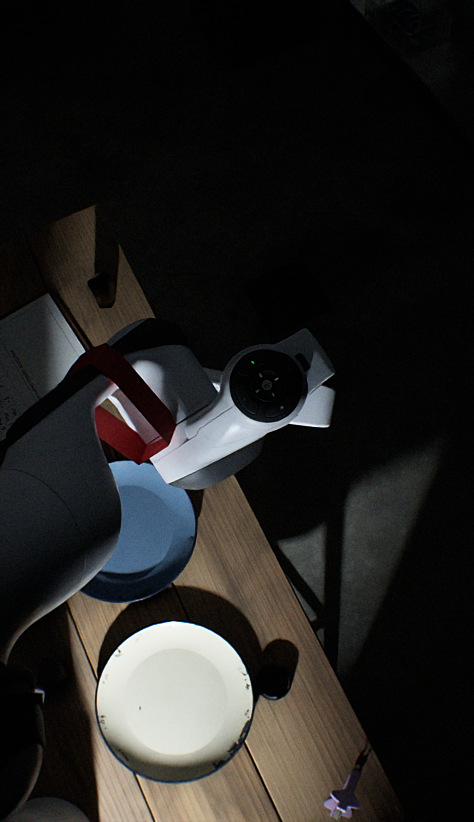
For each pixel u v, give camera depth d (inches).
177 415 29.40
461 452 77.54
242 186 94.97
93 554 21.92
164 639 42.62
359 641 70.33
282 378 28.65
